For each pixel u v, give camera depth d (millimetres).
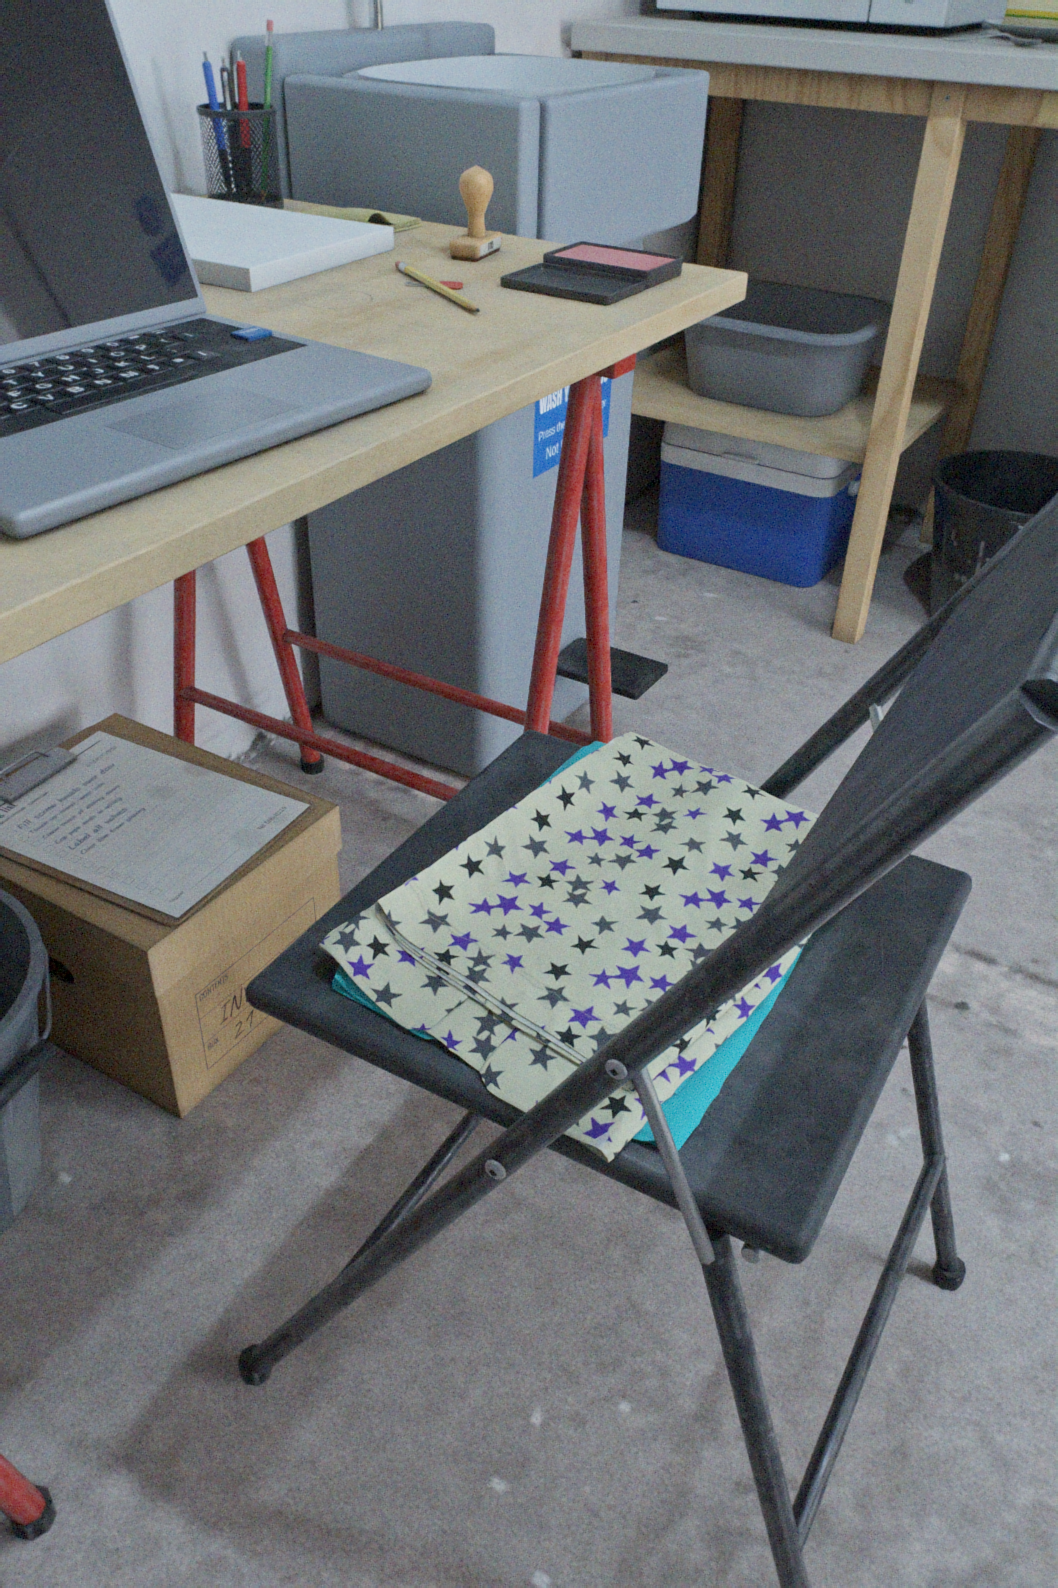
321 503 742
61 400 766
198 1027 1262
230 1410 1042
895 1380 1079
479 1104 750
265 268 1065
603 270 1117
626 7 2049
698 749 1893
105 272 878
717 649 2155
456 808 985
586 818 943
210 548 674
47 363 825
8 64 812
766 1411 761
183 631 1487
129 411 756
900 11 1803
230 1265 1153
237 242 1126
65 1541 955
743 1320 726
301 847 1308
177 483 706
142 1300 1122
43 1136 1267
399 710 1798
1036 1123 1317
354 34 1458
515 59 1612
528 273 1129
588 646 1341
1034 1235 1203
